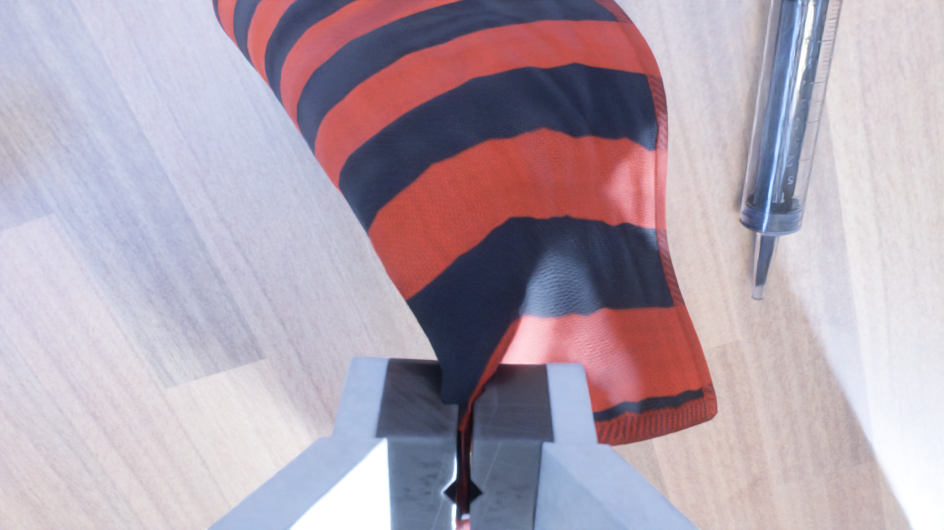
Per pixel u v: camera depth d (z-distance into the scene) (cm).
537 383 10.0
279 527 7.7
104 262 40.2
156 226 39.4
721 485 47.8
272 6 17.9
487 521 9.8
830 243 40.7
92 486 46.6
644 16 35.5
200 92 36.5
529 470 9.3
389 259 11.0
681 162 38.6
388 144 12.4
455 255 10.6
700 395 13.9
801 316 42.6
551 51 14.1
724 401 45.0
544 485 9.2
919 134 38.2
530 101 12.8
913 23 35.9
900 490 48.3
